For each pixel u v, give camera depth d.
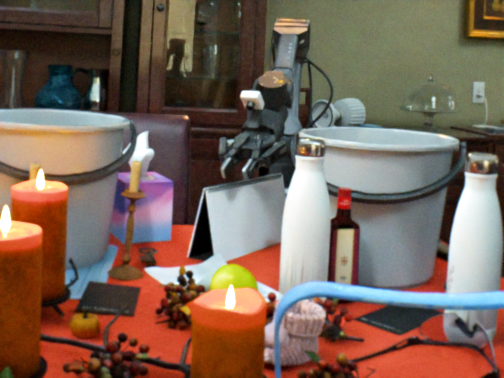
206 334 0.673
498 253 0.873
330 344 0.876
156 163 1.572
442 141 1.253
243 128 1.357
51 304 0.881
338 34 3.593
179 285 0.949
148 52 3.049
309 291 0.397
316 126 3.210
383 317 0.973
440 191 1.135
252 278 0.983
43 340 0.801
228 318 0.667
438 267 1.241
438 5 3.716
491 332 0.868
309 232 0.972
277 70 1.529
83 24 2.986
